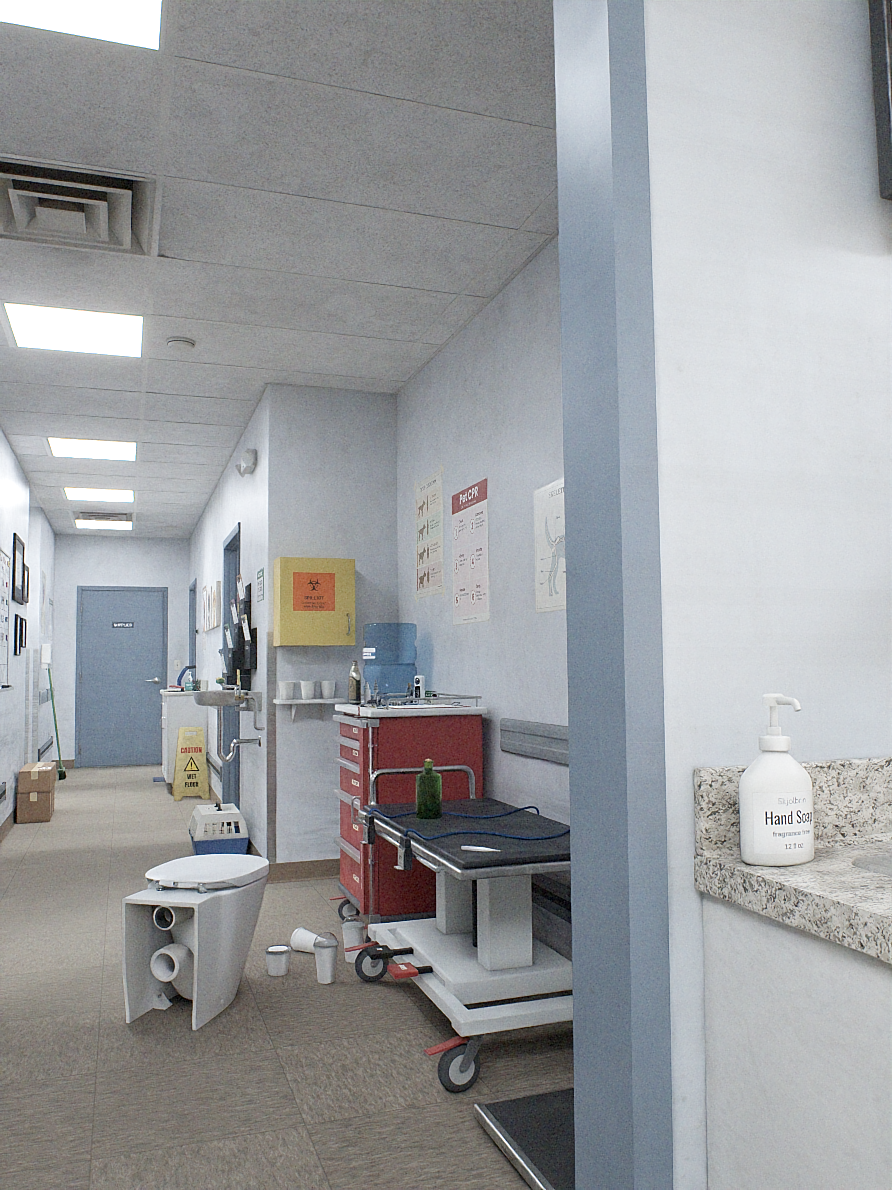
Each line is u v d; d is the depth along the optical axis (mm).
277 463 5040
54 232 3186
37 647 8703
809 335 1182
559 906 3202
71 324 4130
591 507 1128
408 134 2682
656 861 1046
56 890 4743
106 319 4078
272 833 4903
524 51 2315
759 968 973
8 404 5377
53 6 2121
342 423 5176
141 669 10846
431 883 3699
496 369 3865
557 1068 2603
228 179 2919
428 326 4228
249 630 5622
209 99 2499
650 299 1092
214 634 7903
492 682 3866
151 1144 2196
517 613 3629
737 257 1153
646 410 1080
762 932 969
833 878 944
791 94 1199
